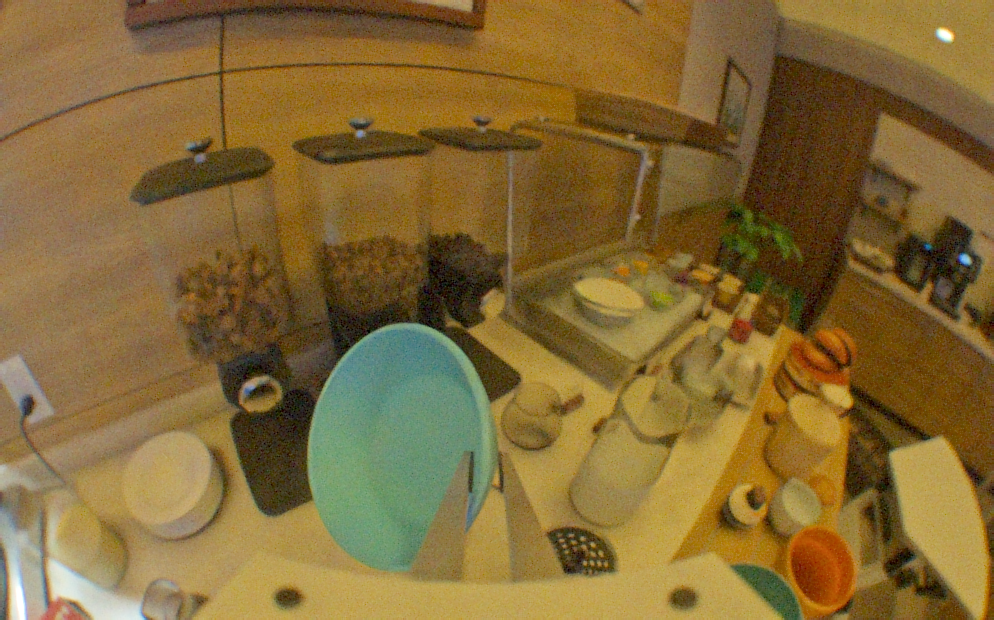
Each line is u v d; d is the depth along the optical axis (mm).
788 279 2615
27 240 200
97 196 272
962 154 1066
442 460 233
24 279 207
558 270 1054
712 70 1291
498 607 54
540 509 465
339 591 54
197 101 326
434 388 254
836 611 507
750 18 1422
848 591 232
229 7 278
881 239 1867
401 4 426
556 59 706
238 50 331
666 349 822
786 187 2416
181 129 327
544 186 874
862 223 1972
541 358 758
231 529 353
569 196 963
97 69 201
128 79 242
